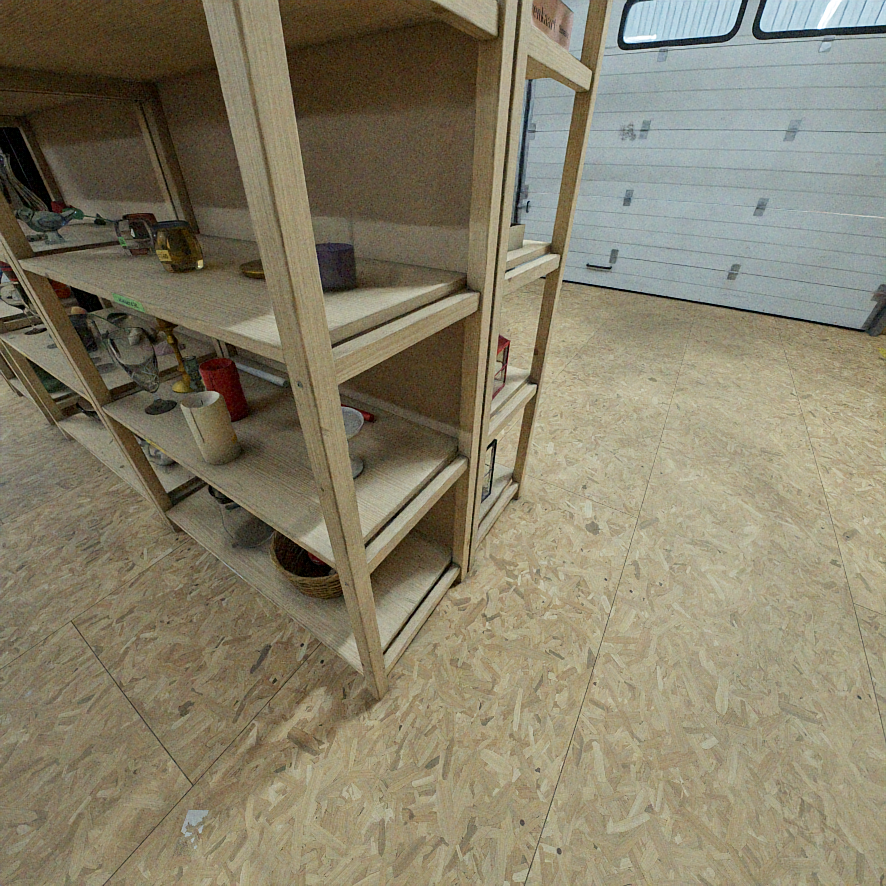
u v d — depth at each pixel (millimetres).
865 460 1550
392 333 447
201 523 1107
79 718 784
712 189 2951
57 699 811
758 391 2035
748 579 1087
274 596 923
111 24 458
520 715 811
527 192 3678
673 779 720
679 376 2167
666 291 3470
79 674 855
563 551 1165
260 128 246
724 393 2010
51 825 647
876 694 835
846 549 1174
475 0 376
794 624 975
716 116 2732
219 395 704
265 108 244
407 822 670
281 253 293
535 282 3893
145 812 669
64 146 1142
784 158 2649
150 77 742
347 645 831
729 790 705
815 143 2529
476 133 489
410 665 892
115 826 651
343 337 421
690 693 845
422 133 551
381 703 826
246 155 263
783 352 2496
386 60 527
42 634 926
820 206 2669
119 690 832
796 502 1345
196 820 663
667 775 725
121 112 906
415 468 740
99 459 1357
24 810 660
